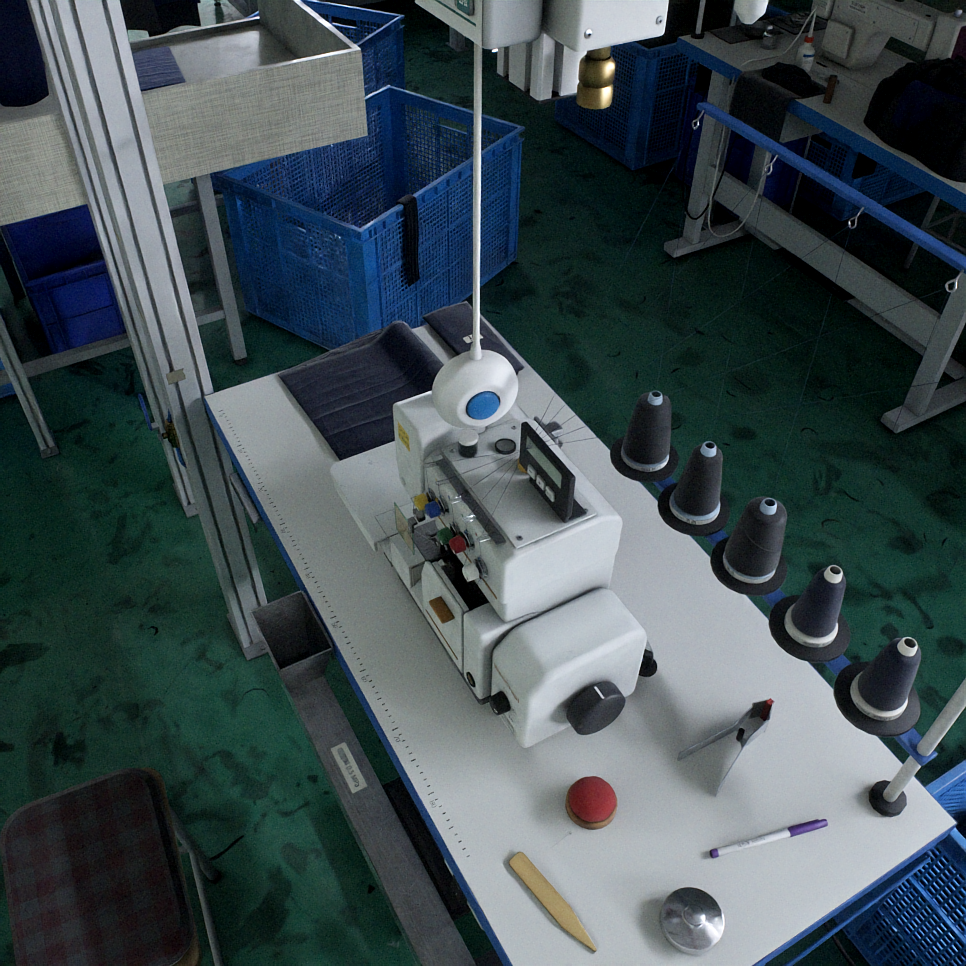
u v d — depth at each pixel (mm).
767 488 2542
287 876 1791
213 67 2762
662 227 3503
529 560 1017
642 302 3151
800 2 5345
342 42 2448
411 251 2708
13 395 2791
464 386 817
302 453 1530
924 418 2708
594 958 986
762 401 2799
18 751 1967
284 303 2937
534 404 1621
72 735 1997
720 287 3225
